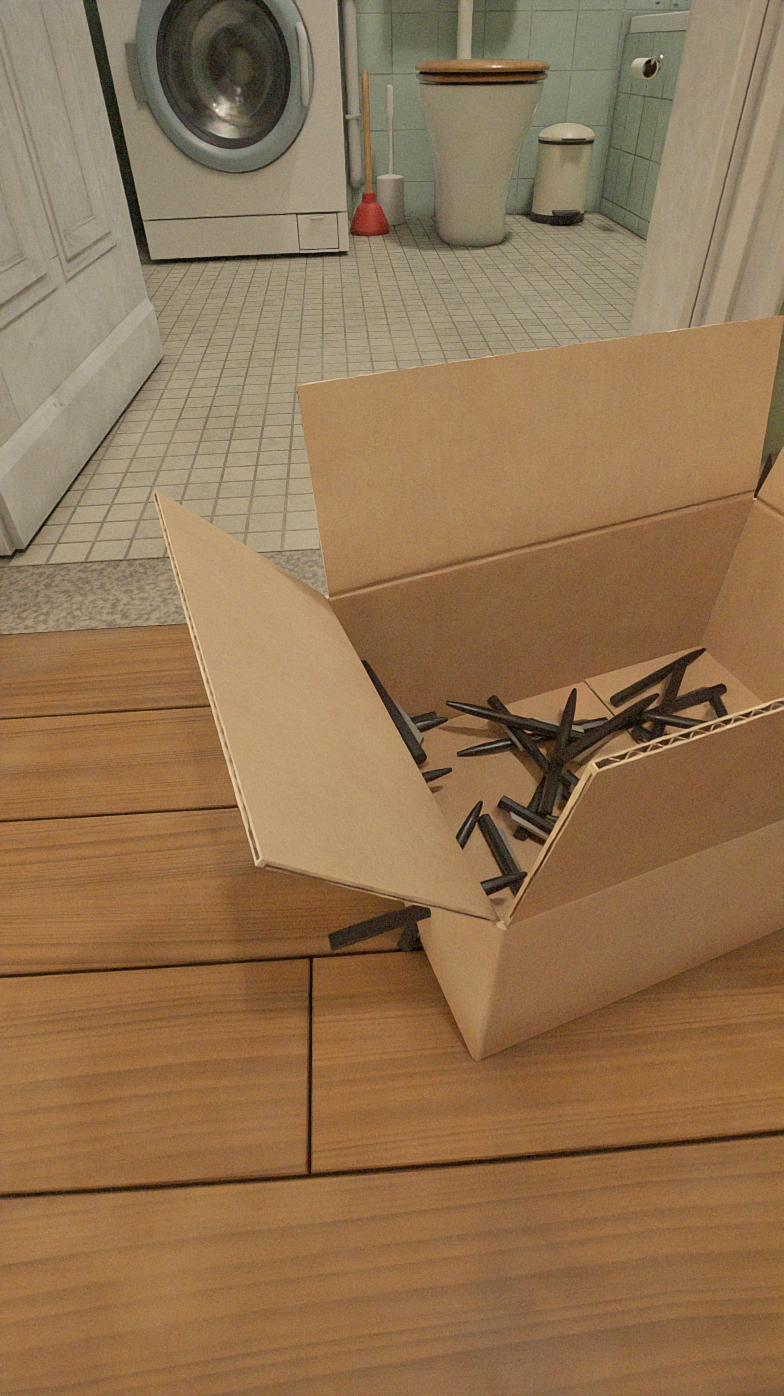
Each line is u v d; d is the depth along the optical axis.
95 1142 0.409
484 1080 0.431
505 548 0.539
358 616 0.530
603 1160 0.397
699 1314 0.346
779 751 0.255
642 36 2.094
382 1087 0.429
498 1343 0.340
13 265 0.892
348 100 2.254
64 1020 0.462
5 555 0.888
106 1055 0.445
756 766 0.259
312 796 0.276
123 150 2.231
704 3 0.505
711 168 0.516
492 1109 0.419
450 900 0.296
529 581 0.571
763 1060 0.434
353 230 2.313
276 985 0.478
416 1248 0.370
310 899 0.525
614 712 0.650
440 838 0.336
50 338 0.974
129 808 0.590
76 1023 0.461
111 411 1.157
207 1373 0.334
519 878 0.459
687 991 0.468
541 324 1.552
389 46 2.206
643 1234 0.371
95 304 1.122
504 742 0.610
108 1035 0.455
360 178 2.409
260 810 0.243
